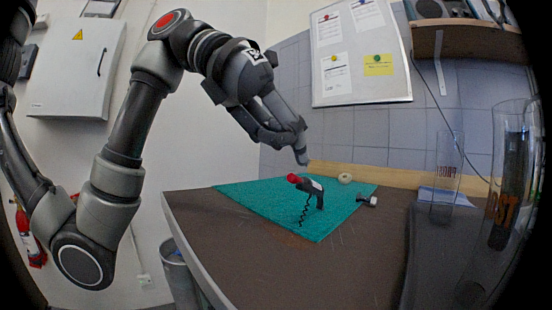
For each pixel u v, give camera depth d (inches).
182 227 8.60
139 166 6.79
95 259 3.88
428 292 2.41
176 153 28.96
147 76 6.17
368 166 22.12
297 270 5.79
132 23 19.63
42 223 2.17
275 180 22.81
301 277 5.33
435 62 13.27
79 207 4.13
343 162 26.12
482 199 7.25
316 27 28.70
